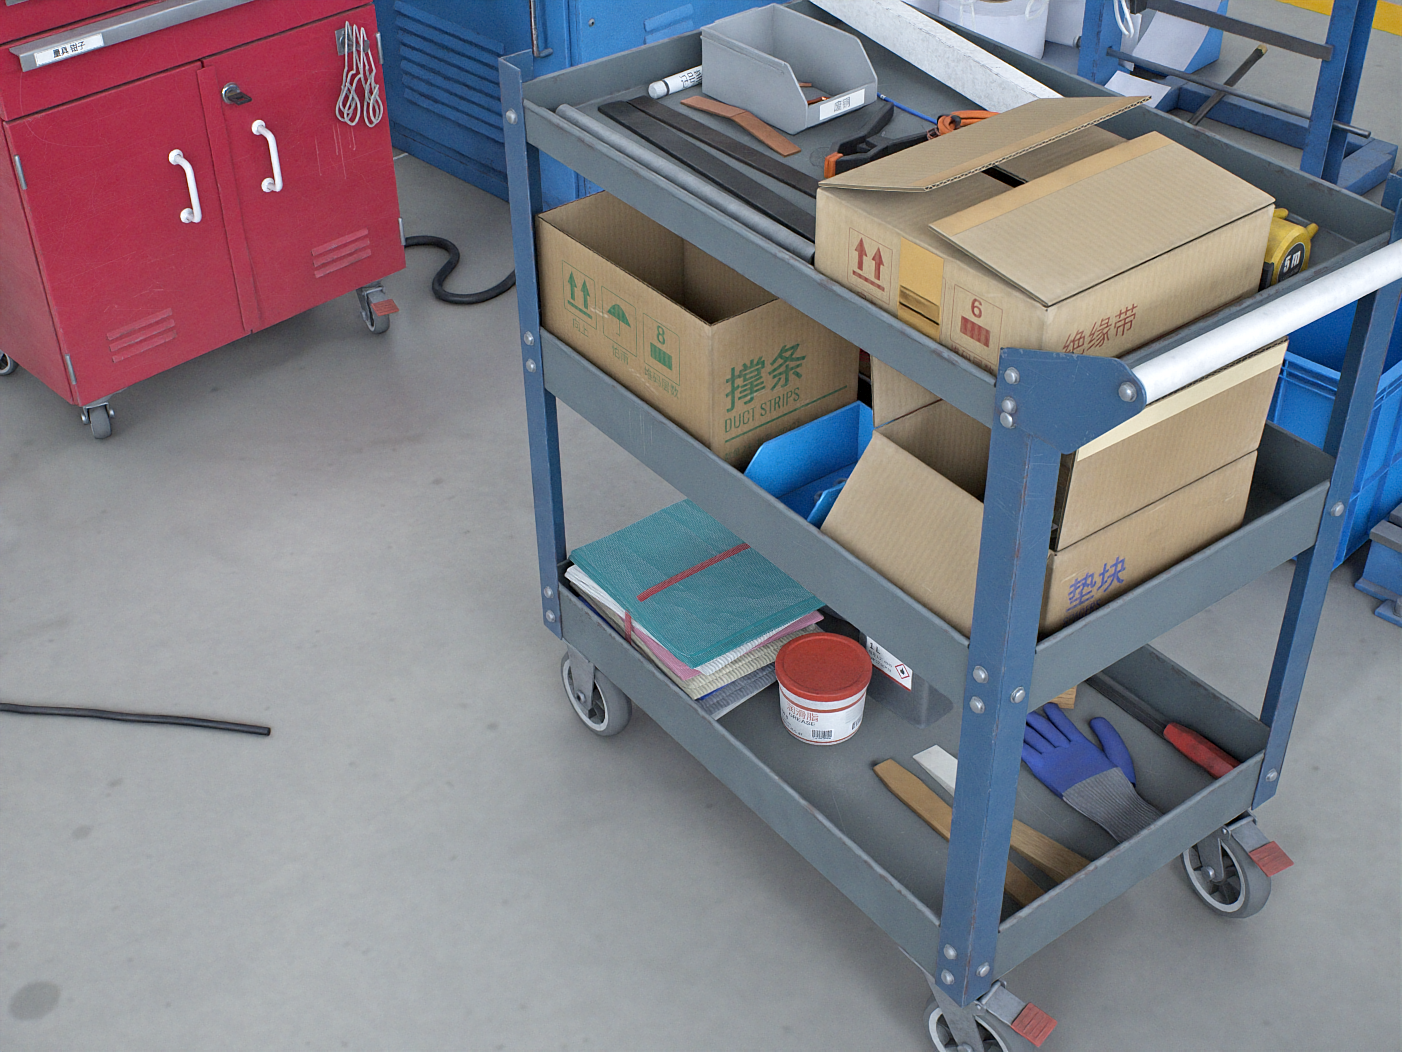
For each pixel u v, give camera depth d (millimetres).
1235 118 3772
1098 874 1854
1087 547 1573
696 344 1774
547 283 1966
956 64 1886
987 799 1628
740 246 1618
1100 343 1420
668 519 2256
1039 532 1467
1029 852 1945
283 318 2973
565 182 3368
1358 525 2606
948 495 1632
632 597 2138
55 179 2580
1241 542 1697
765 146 1836
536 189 1943
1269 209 1483
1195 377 1304
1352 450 1739
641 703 2144
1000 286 1384
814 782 2045
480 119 3472
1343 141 3372
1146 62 3551
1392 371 2429
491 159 3504
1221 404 1581
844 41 1878
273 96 2777
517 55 1846
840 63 1896
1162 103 3810
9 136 2507
